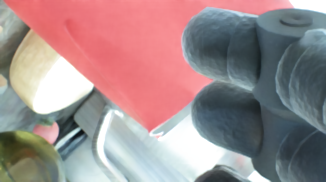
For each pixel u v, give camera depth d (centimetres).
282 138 12.6
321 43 10.4
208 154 49.0
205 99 13.5
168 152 50.5
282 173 12.5
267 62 11.3
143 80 22.0
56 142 73.4
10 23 33.4
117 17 21.8
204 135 13.8
